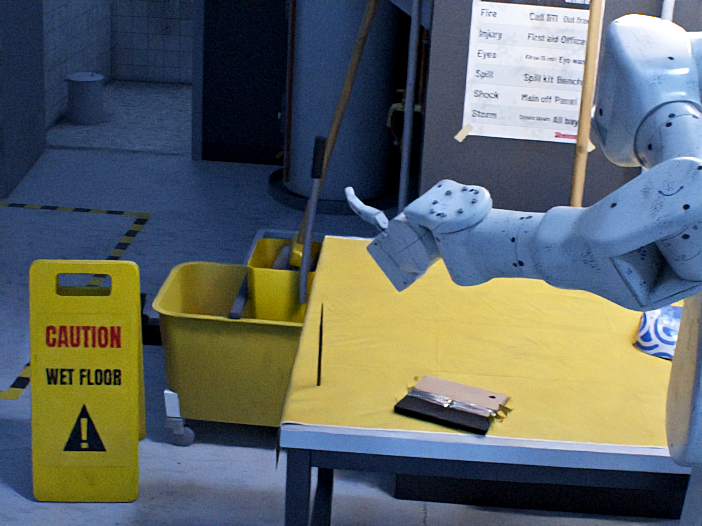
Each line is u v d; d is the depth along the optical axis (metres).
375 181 5.298
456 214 1.316
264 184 5.566
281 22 5.623
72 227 4.852
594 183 2.708
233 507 2.960
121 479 2.930
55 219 4.934
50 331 2.862
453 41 2.613
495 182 2.723
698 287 1.197
